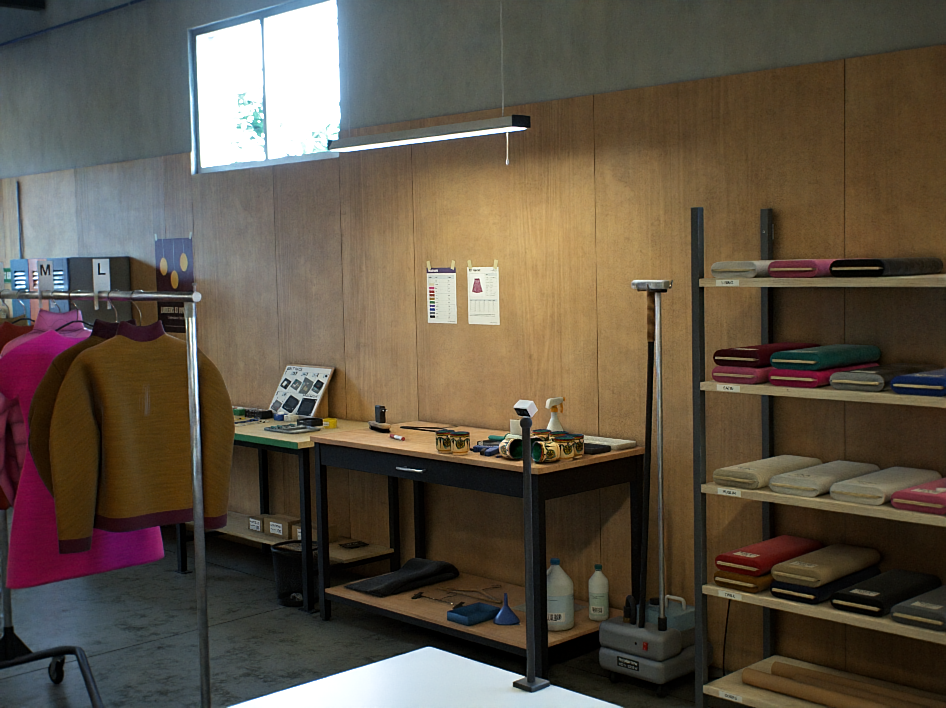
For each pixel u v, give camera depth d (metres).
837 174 4.735
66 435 3.971
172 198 8.127
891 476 4.407
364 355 6.829
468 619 5.410
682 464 5.345
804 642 4.976
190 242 8.007
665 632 4.929
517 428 5.658
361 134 6.719
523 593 5.921
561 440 5.133
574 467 5.167
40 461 4.096
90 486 4.042
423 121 6.362
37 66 9.383
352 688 2.814
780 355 4.432
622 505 5.598
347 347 6.930
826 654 4.909
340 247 6.914
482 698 2.731
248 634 5.913
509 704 2.691
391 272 6.620
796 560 4.551
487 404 6.170
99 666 5.491
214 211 7.786
